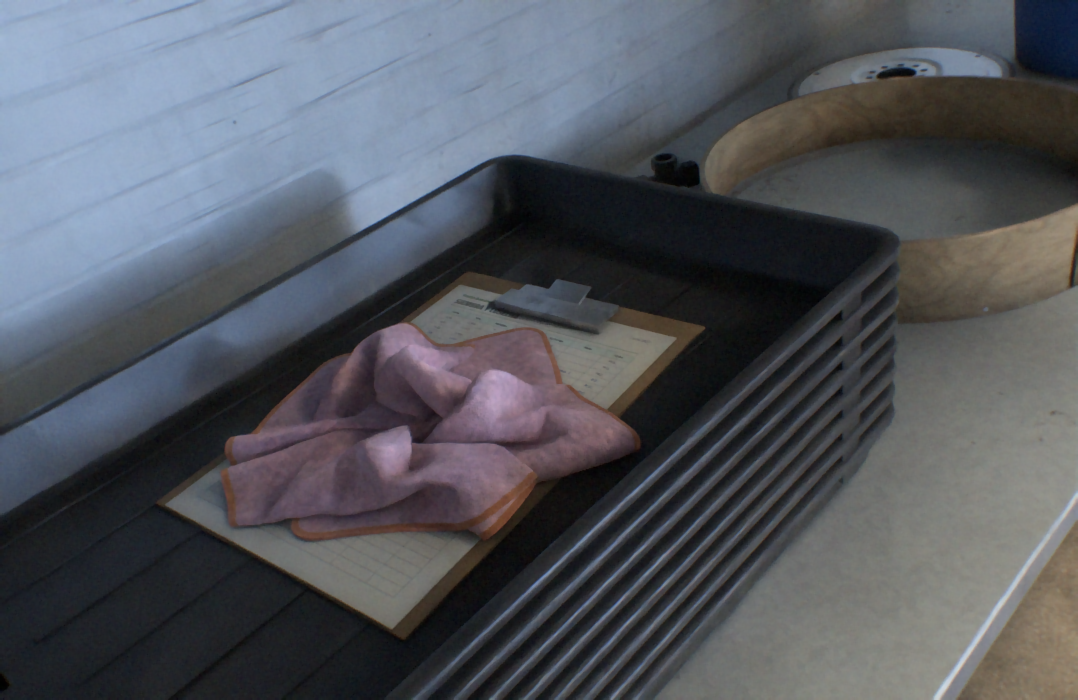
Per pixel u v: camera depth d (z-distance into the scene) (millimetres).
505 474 573
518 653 483
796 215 718
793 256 728
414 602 532
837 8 1632
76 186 840
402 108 1055
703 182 1043
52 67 804
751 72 1509
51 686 539
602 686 536
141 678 531
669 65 1362
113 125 848
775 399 610
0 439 661
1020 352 851
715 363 671
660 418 631
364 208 1056
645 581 538
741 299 732
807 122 1204
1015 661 871
